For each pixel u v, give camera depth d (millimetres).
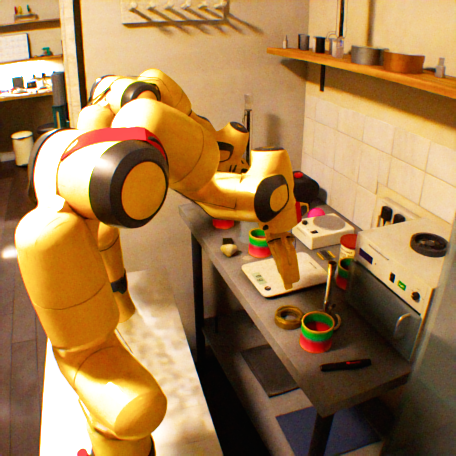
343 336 1038
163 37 1446
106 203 476
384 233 1067
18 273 2813
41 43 4599
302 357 977
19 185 4262
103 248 1153
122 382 592
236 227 1554
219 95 1614
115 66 1430
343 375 921
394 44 1211
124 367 618
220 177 886
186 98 1229
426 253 963
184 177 643
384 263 992
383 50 1104
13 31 4421
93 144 505
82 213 524
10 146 4959
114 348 659
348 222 1591
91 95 1118
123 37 1397
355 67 1111
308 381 909
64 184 509
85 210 510
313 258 1367
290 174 915
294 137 1809
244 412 1846
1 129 4833
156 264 1825
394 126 1285
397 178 1315
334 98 1560
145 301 1398
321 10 1514
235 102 1649
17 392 1890
